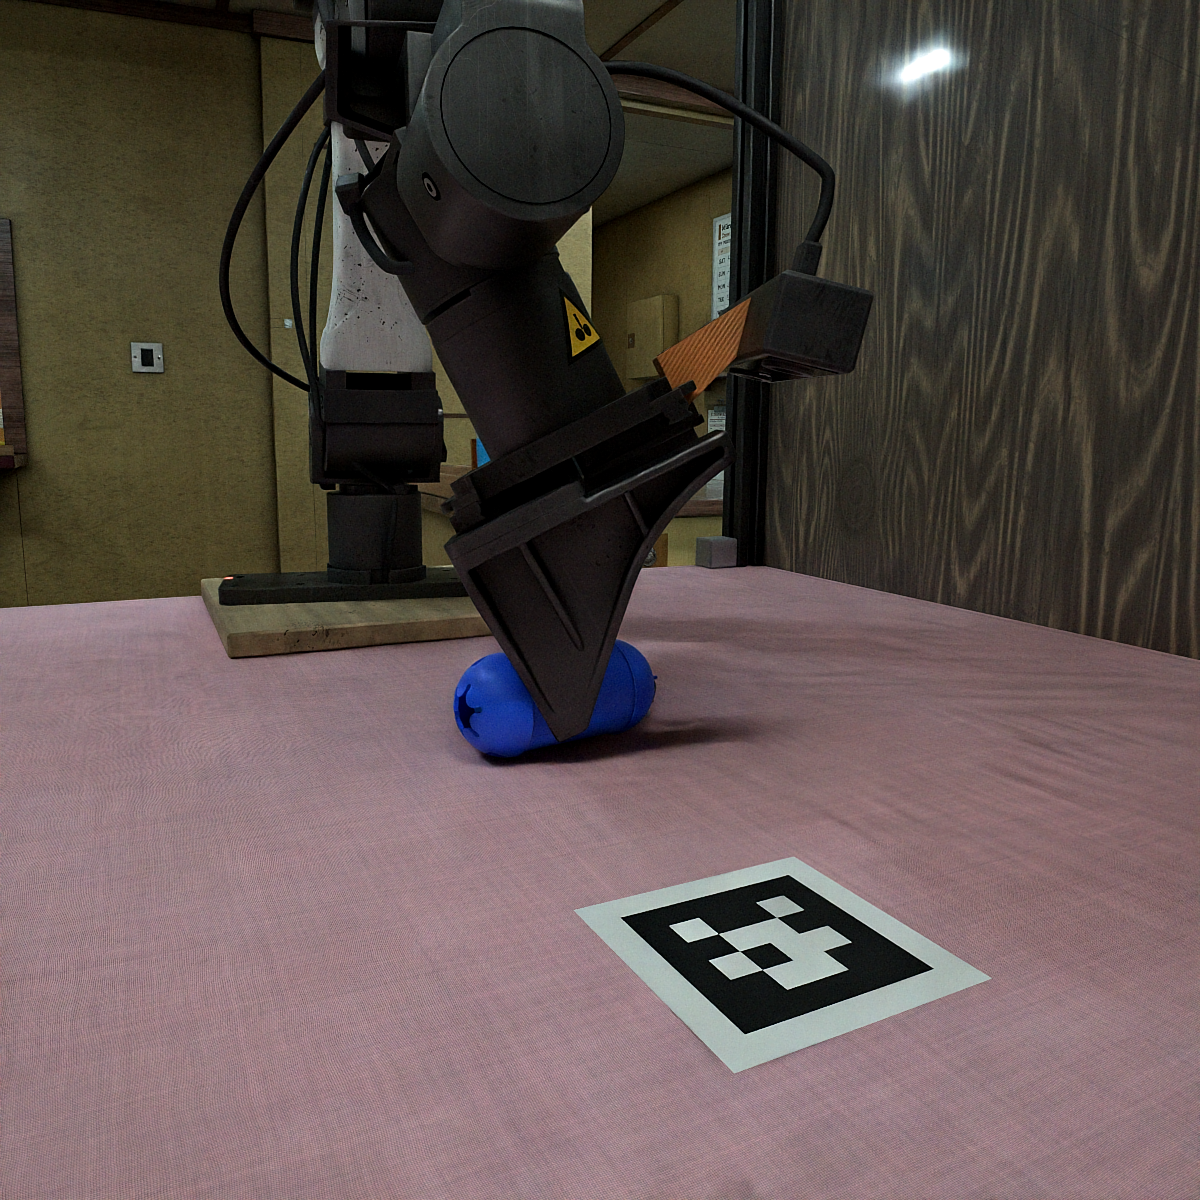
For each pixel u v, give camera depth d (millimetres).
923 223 689
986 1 623
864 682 475
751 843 286
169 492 2555
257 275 2561
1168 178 523
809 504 830
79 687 451
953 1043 191
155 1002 202
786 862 273
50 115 2300
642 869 269
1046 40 585
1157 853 279
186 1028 193
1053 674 493
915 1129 167
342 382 564
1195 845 285
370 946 226
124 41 2340
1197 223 510
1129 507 560
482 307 321
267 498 2665
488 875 264
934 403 693
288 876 262
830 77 766
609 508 325
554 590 326
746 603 695
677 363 342
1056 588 610
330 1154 160
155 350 2481
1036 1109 171
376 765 351
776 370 328
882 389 740
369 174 335
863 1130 166
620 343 4853
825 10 765
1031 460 620
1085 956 223
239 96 2470
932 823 302
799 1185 154
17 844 278
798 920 240
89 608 653
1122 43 540
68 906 242
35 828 290
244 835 288
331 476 607
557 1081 179
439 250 295
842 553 795
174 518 2571
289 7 2401
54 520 2449
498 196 253
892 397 730
